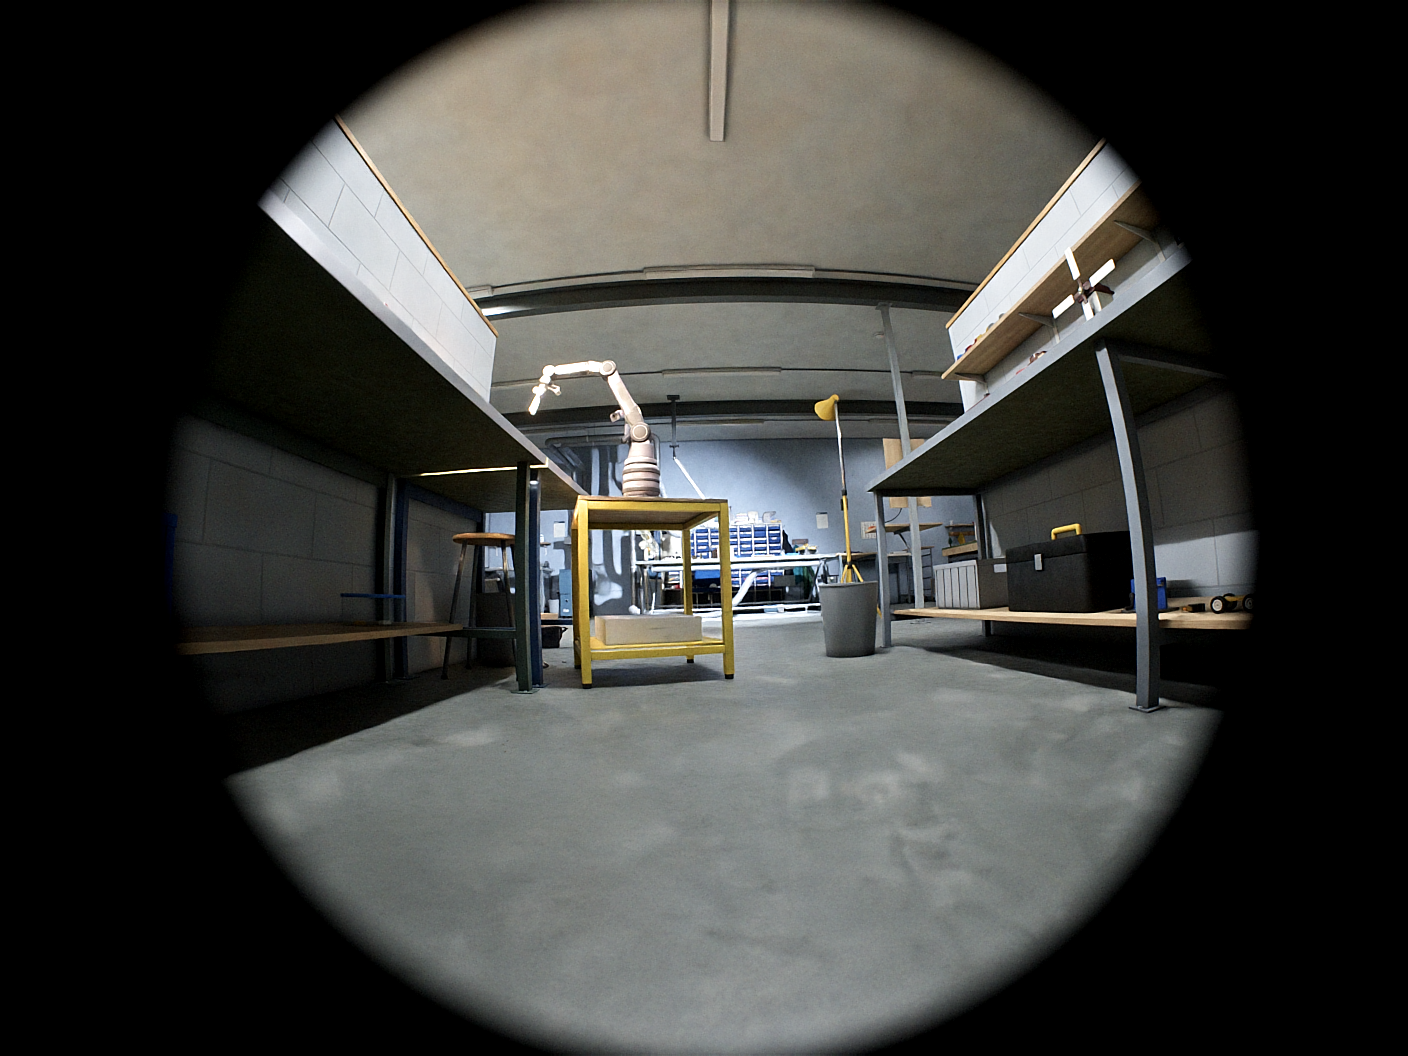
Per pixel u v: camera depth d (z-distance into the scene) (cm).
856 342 562.9
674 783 80.4
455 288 230.4
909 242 372.2
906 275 420.6
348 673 146.1
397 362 91.9
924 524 416.3
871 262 405.8
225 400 91.9
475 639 257.6
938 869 44.5
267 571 111.8
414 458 160.7
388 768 76.7
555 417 746.6
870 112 241.2
